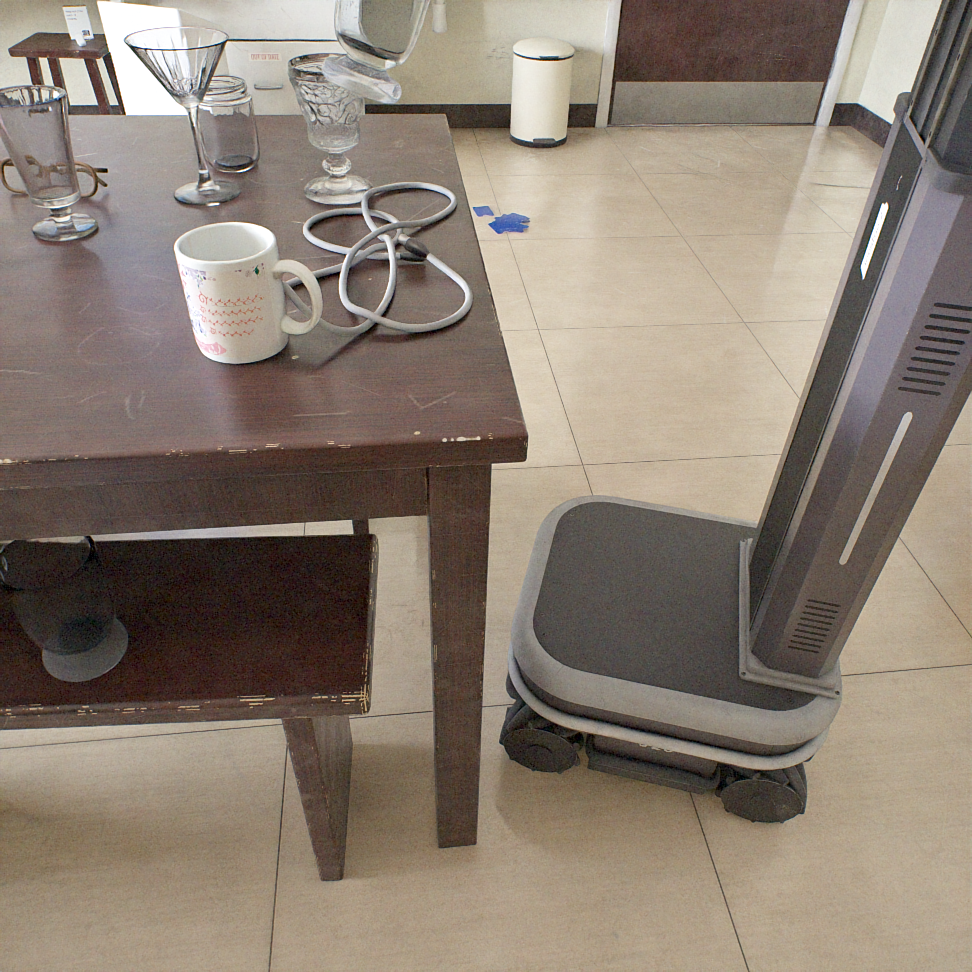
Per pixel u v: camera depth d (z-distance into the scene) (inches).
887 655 55.49
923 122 28.42
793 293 96.75
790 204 118.63
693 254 104.32
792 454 40.33
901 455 31.84
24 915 41.08
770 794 43.70
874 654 55.52
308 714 31.79
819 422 35.75
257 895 42.17
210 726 49.68
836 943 41.25
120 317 29.76
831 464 33.55
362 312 29.58
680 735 42.33
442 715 36.01
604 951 40.63
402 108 137.97
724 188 122.80
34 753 47.94
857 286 33.28
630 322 90.10
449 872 43.38
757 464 71.25
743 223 112.64
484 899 42.37
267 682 31.76
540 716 45.30
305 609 34.66
